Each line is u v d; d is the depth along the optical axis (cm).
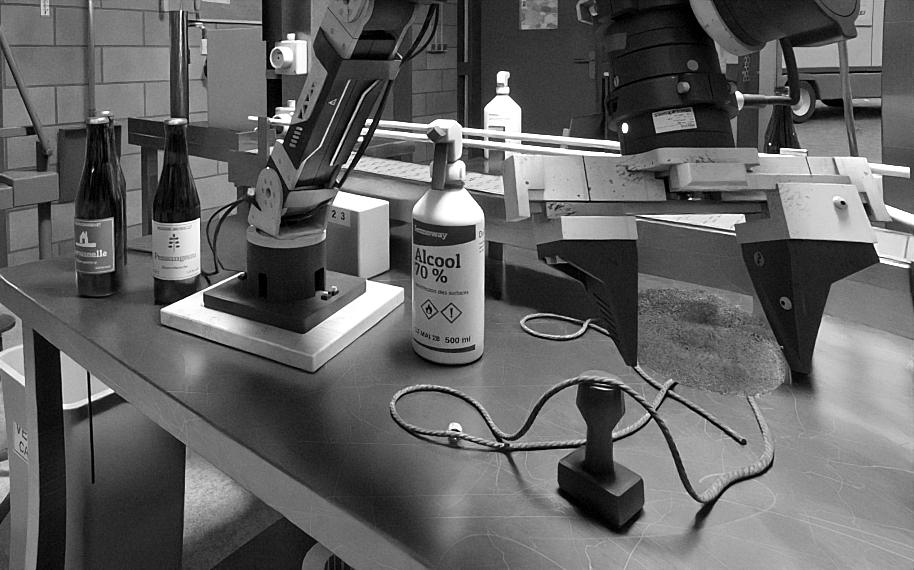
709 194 33.4
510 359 63.3
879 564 42.2
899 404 57.9
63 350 72.9
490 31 577.4
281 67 137.7
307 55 139.8
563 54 531.0
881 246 57.9
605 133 457.5
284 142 68.2
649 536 40.2
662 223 65.9
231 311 70.6
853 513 45.1
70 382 143.8
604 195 32.4
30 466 89.7
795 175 31.8
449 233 61.6
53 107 317.8
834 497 46.0
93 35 322.3
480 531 39.9
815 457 49.2
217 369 61.8
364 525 40.9
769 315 31.9
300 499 45.1
